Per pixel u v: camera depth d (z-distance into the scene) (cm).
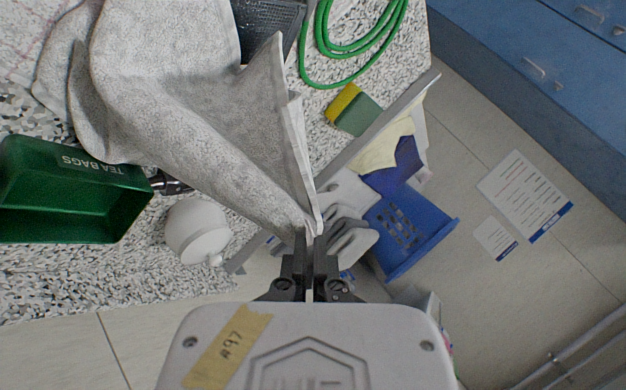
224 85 29.7
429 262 178.5
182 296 53.5
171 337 46.6
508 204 166.9
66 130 25.6
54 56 19.7
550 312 151.7
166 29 22.3
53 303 33.9
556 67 126.3
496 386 154.8
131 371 37.2
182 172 20.8
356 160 79.4
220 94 28.7
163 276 53.1
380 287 180.8
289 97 25.9
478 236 170.7
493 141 175.2
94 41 18.7
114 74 19.8
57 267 36.9
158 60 23.2
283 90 25.0
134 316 43.9
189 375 9.4
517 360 153.7
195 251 41.5
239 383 9.2
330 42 37.7
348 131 52.9
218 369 9.6
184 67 25.6
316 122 51.2
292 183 22.4
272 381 9.4
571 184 156.9
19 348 29.5
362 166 79.6
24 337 30.5
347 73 46.2
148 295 47.2
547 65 127.8
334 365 10.0
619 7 120.7
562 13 128.2
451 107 186.6
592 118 118.7
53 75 20.4
